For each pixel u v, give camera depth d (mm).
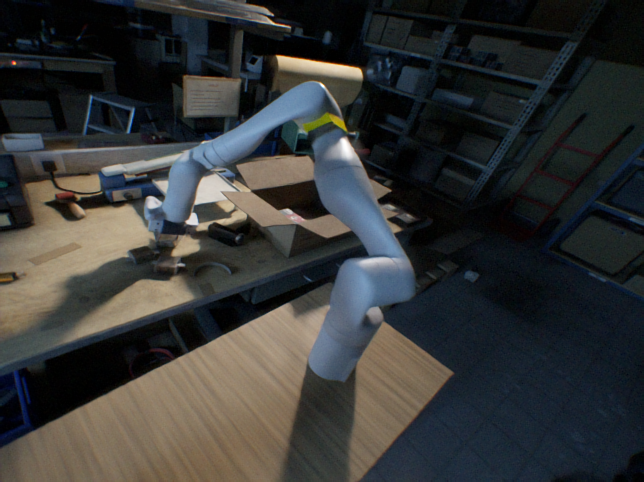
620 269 2653
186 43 5639
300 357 696
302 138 1402
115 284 803
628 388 1847
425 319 2040
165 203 832
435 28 3415
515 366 1844
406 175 3817
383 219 553
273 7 8657
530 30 2510
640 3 2466
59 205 1037
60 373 1160
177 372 623
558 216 3256
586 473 1415
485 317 2147
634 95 2632
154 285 822
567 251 2901
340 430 583
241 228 1018
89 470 478
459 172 3351
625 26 2559
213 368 642
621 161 2801
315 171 608
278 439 554
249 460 521
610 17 2604
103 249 901
